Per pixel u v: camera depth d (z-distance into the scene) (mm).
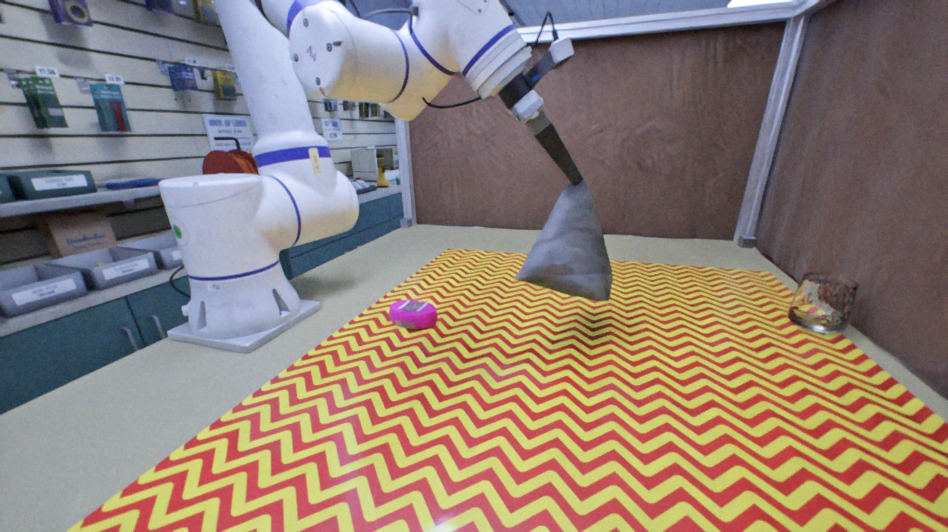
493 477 433
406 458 461
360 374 624
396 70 528
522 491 416
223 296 698
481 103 1417
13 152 1282
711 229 1340
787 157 1095
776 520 381
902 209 659
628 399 554
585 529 375
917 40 682
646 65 1225
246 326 713
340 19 452
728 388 574
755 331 734
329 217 845
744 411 527
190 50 1762
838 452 459
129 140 1577
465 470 443
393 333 751
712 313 808
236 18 723
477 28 519
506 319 799
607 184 1382
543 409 537
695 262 1123
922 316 609
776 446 469
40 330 1056
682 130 1250
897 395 555
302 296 936
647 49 1209
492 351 682
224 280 691
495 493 414
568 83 1304
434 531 376
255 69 748
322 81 473
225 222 663
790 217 1037
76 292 1149
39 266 1216
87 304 1144
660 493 411
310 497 414
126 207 1588
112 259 1413
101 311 1178
